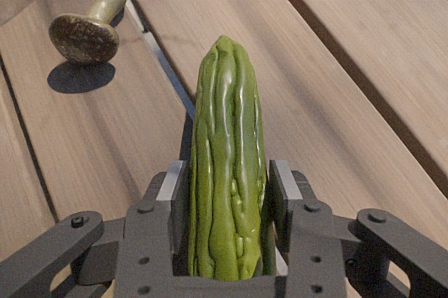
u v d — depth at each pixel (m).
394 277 0.100
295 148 0.173
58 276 0.155
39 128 0.183
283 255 0.160
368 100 0.182
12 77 0.195
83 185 0.170
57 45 0.176
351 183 0.165
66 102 0.188
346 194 0.163
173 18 0.205
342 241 0.096
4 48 0.203
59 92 0.190
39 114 0.186
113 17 0.198
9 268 0.077
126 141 0.178
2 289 0.072
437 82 0.183
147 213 0.100
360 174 0.167
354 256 0.096
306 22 0.215
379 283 0.097
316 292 0.067
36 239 0.088
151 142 0.177
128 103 0.186
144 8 0.209
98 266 0.096
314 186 0.165
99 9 0.189
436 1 0.202
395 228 0.092
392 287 0.096
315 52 0.193
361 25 0.198
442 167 0.166
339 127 0.176
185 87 0.193
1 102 0.190
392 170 0.167
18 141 0.183
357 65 0.190
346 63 0.197
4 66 0.217
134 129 0.180
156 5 0.209
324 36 0.204
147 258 0.074
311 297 0.063
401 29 0.196
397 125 0.181
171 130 0.179
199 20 0.204
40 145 0.179
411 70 0.186
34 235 0.162
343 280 0.067
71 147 0.178
